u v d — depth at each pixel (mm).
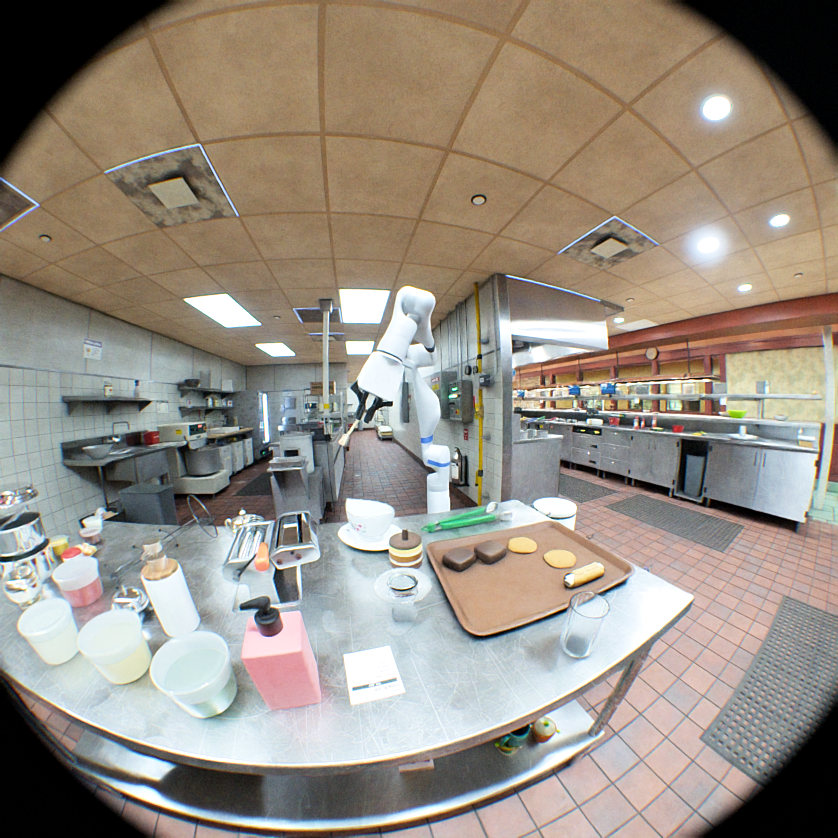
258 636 238
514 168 1009
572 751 390
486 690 272
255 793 243
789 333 1978
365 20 275
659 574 1420
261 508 3031
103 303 1574
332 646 355
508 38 335
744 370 2901
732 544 1435
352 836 237
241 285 2123
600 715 422
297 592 483
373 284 2511
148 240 1087
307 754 165
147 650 219
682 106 360
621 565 505
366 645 365
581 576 474
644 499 2834
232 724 177
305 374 7015
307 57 381
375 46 383
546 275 2238
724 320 2188
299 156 867
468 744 202
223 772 269
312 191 1136
